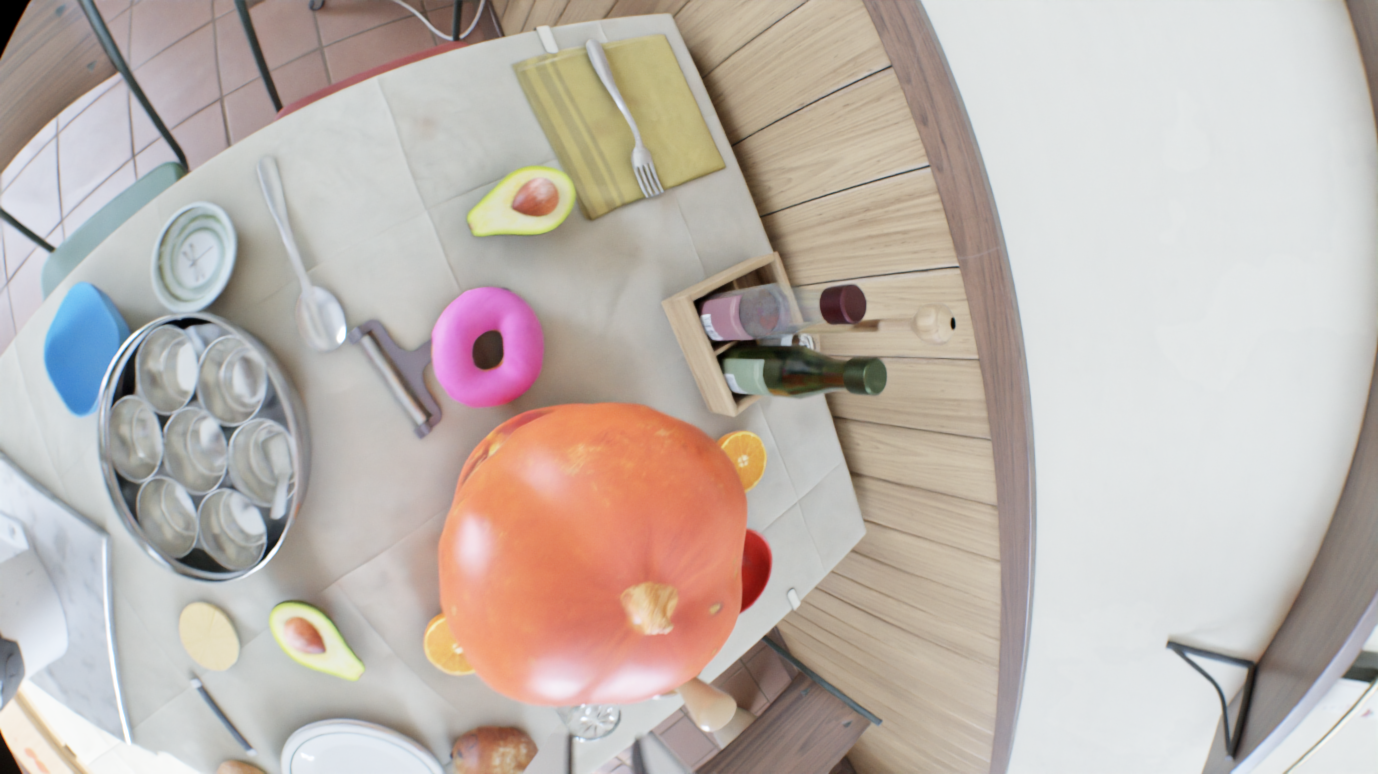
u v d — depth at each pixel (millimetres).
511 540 244
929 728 1032
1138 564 383
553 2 668
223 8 445
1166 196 233
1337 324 135
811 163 503
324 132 276
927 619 789
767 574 540
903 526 715
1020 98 289
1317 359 159
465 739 365
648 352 486
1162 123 206
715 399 505
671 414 507
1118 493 381
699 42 509
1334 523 152
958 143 342
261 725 242
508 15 808
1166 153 215
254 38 282
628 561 270
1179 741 362
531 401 420
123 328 163
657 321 489
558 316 429
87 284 123
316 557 304
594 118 423
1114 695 465
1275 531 222
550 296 422
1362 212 86
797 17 394
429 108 330
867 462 710
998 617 626
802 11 386
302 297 284
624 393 474
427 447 366
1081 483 418
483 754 354
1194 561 316
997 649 661
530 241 406
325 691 295
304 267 287
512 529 247
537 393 423
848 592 983
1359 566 94
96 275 144
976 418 507
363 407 330
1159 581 362
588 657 254
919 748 1165
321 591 304
